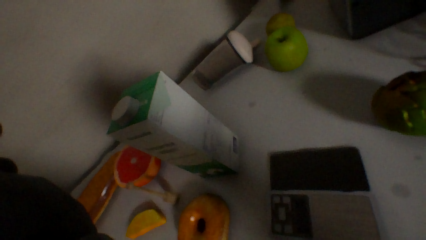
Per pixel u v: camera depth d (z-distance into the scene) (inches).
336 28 13.77
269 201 10.20
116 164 16.88
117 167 16.62
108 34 20.10
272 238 9.38
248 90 15.71
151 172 15.16
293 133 11.90
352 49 12.34
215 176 13.42
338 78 11.95
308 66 13.58
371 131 9.70
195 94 19.47
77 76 21.10
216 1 22.71
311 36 14.69
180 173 15.57
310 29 15.08
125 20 20.02
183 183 14.91
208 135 10.69
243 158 13.03
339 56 12.61
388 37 11.46
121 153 17.36
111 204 18.66
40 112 21.63
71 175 27.95
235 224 11.26
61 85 20.96
